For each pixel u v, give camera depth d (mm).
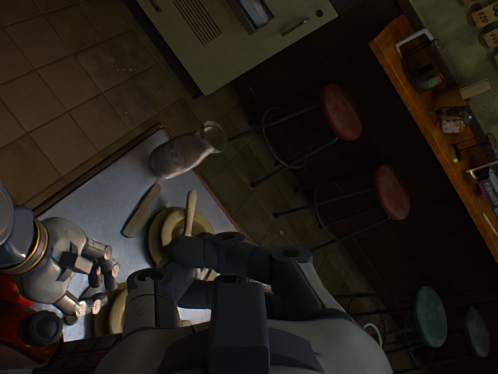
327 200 2343
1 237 384
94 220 721
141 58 2213
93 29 2063
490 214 2155
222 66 2160
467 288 2661
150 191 806
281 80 2499
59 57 1889
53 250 464
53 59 1865
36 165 1669
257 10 1960
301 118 2567
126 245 746
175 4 2095
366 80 2296
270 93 2570
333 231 2860
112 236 734
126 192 780
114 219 747
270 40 1990
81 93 1908
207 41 2126
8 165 1595
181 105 2299
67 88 1868
